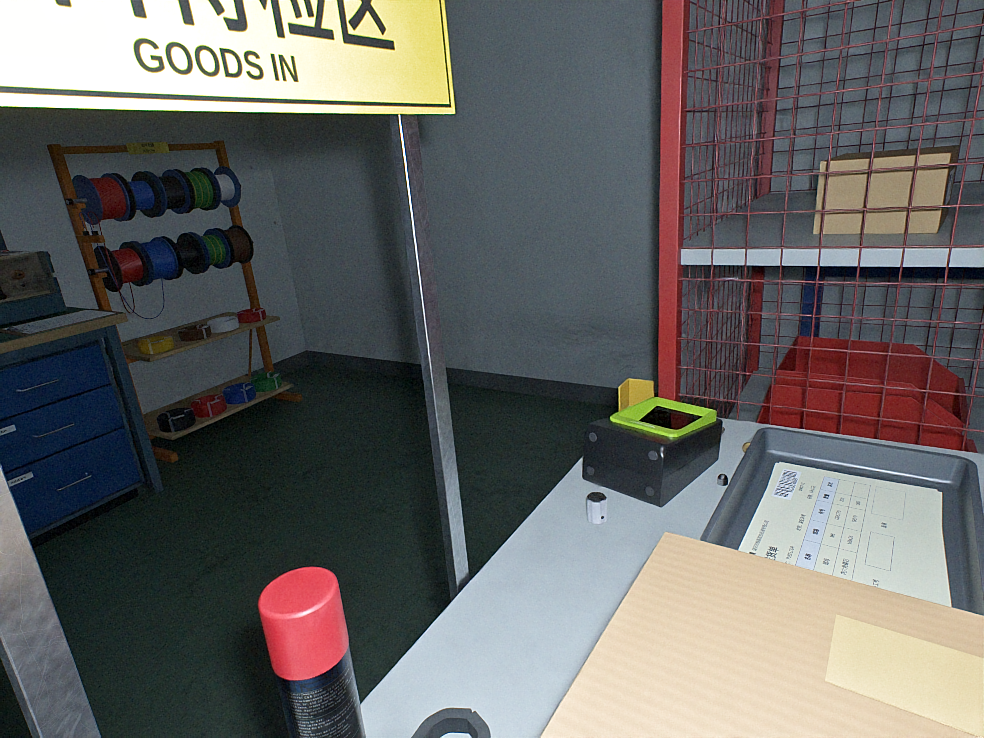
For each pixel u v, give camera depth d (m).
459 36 3.010
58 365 2.383
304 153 3.749
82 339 2.431
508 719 0.435
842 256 0.881
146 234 3.314
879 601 0.333
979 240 0.846
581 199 2.957
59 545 2.423
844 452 0.701
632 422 0.709
